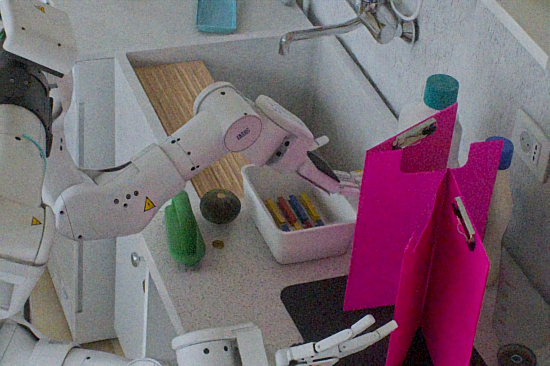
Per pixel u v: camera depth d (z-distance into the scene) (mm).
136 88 2970
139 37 3175
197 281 2445
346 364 2304
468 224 2099
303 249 2486
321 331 2362
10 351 2004
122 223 2274
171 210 2537
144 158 2307
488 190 2337
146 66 3114
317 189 2641
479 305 2074
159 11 3275
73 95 3160
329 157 3266
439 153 2397
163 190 2306
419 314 2361
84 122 3207
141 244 2540
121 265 3373
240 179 2809
